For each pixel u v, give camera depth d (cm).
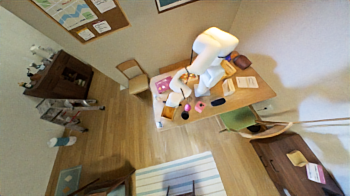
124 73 158.0
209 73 59.1
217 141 128.5
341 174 59.5
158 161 131.6
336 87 53.7
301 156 73.3
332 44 50.5
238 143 122.3
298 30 63.8
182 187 112.6
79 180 139.3
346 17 42.9
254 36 99.2
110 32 95.6
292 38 68.6
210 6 98.0
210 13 104.7
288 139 82.1
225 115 102.0
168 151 135.1
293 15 63.7
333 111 57.6
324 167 68.2
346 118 45.7
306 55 63.8
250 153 114.7
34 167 133.2
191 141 135.2
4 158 111.2
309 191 64.4
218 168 114.6
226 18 114.6
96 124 182.0
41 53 168.0
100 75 254.0
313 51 59.6
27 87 139.6
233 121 97.5
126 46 115.5
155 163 131.1
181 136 141.1
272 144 83.1
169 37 119.6
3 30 139.3
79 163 152.2
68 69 201.8
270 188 96.4
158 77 114.2
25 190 118.5
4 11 144.5
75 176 143.1
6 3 59.5
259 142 97.1
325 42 53.0
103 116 187.6
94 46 104.9
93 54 113.2
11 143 120.2
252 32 100.0
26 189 119.5
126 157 142.5
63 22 78.0
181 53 150.3
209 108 84.2
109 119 181.3
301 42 64.3
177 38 123.8
